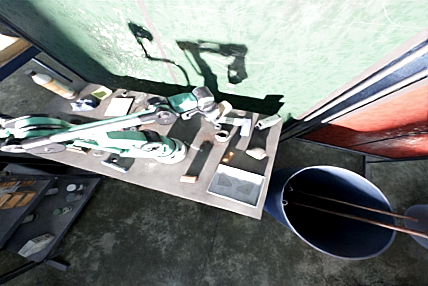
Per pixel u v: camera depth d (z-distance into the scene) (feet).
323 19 1.158
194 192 1.713
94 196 4.161
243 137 1.995
